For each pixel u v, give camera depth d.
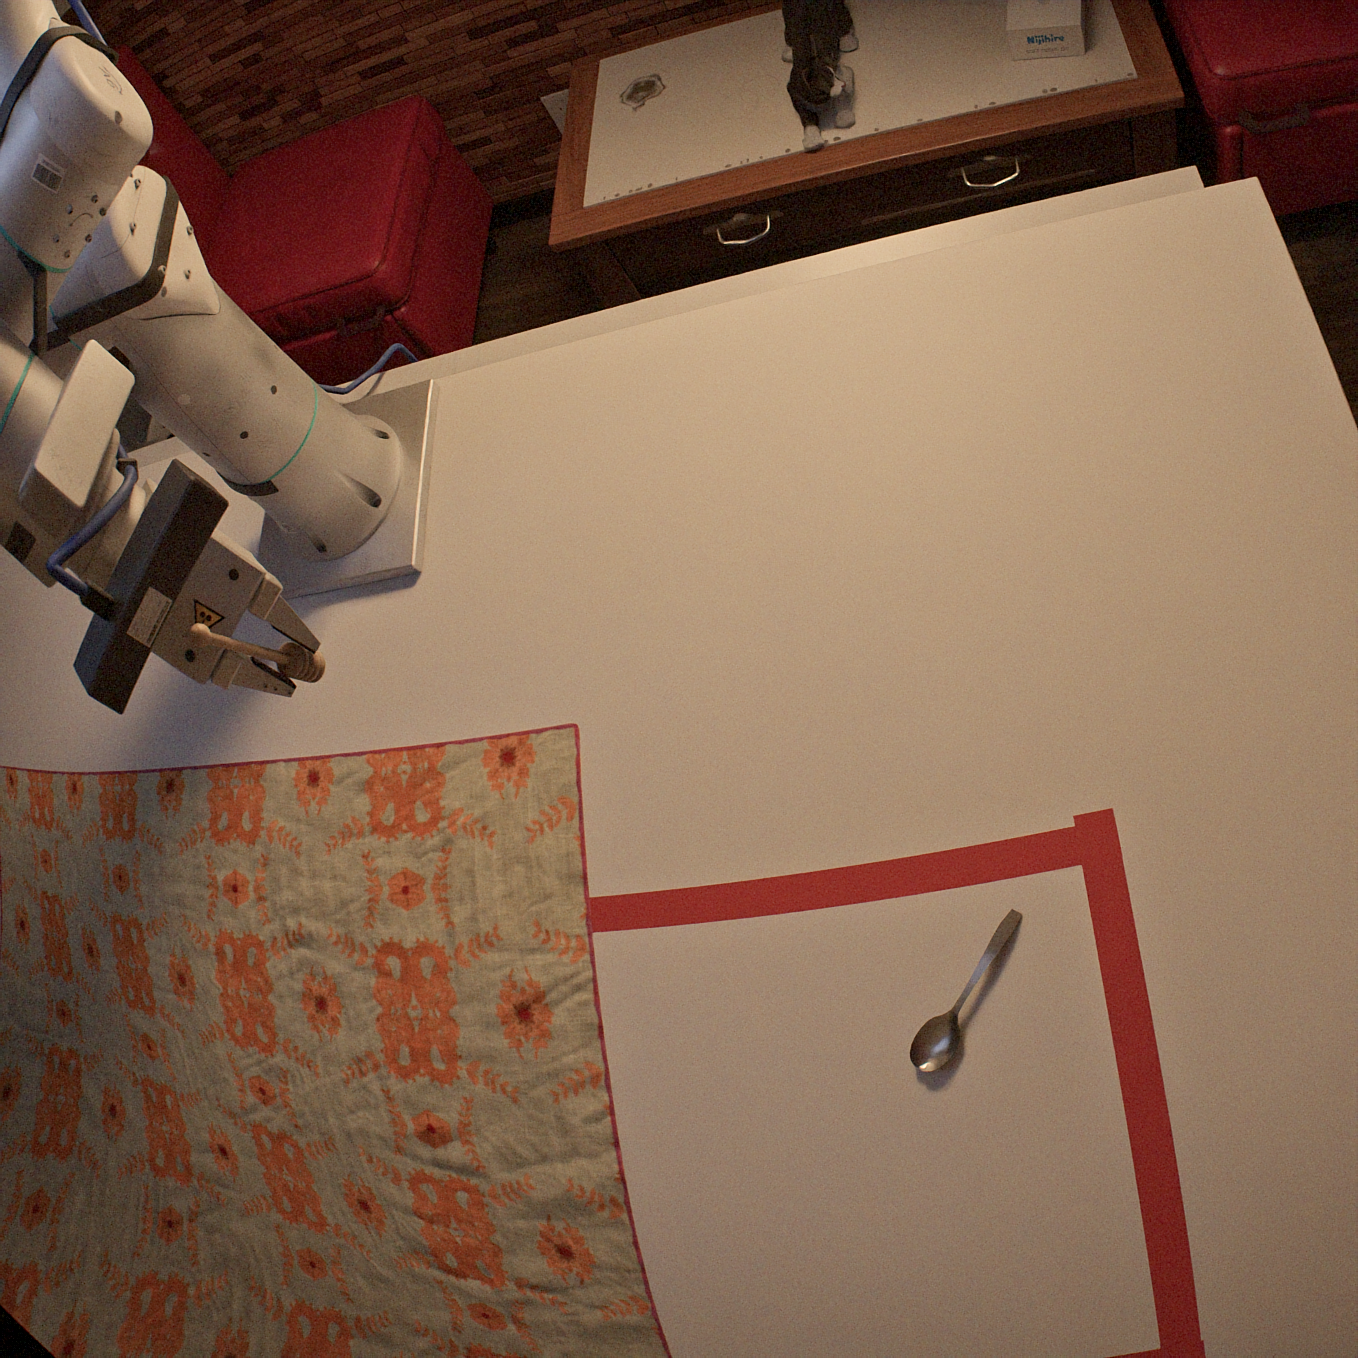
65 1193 0.647
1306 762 0.751
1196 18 1.695
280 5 1.820
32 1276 0.611
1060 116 1.701
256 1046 0.748
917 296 1.028
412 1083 0.726
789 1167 0.664
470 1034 0.747
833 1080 0.696
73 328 0.687
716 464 0.978
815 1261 0.619
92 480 0.423
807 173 1.743
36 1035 0.744
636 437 1.010
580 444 1.018
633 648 0.901
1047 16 1.726
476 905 0.805
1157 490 0.884
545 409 1.048
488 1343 0.561
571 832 0.826
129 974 0.791
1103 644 0.828
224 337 0.810
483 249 2.229
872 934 0.748
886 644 0.862
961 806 0.786
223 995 0.779
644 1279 0.616
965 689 0.831
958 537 0.897
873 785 0.806
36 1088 0.710
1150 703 0.798
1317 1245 0.559
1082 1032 0.686
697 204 1.758
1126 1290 0.570
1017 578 0.869
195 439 0.830
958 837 0.774
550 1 1.944
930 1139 0.662
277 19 1.845
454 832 0.841
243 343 0.835
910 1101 0.680
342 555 0.986
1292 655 0.794
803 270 1.075
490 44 2.005
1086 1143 0.642
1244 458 0.882
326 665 0.949
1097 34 1.777
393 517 0.999
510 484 1.011
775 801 0.813
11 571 1.118
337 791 0.878
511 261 2.345
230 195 2.005
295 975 0.788
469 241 2.172
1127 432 0.915
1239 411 0.904
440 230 2.057
